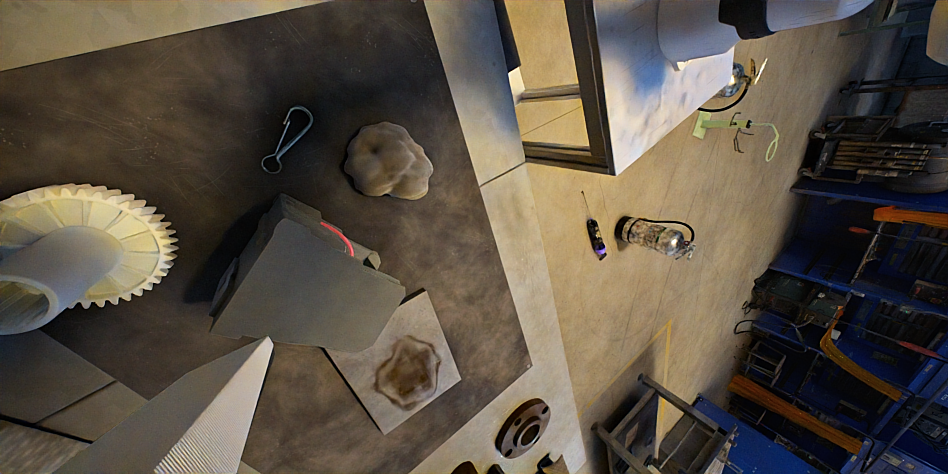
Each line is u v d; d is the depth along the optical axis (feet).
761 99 9.407
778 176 12.740
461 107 1.058
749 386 22.092
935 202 11.294
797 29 9.230
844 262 15.581
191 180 0.731
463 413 1.577
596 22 1.449
